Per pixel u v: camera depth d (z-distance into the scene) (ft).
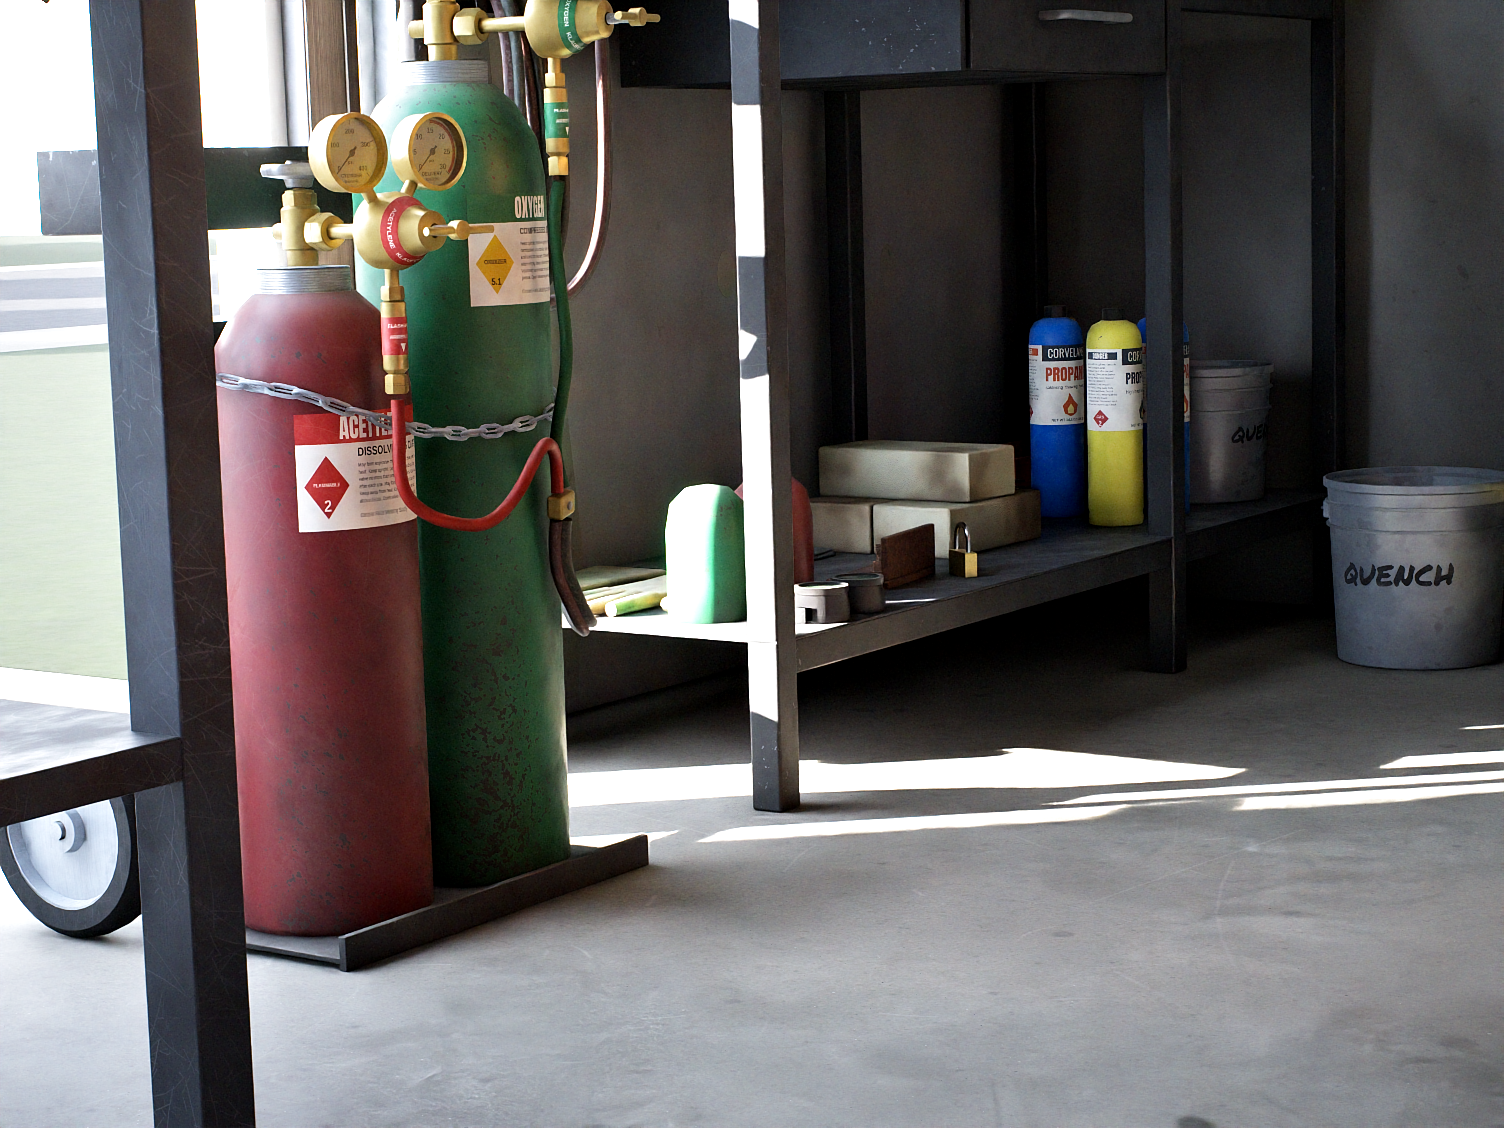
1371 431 13.789
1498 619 12.350
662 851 9.327
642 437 12.092
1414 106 13.468
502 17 8.613
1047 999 7.544
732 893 8.754
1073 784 10.160
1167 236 12.052
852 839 9.418
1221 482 13.315
